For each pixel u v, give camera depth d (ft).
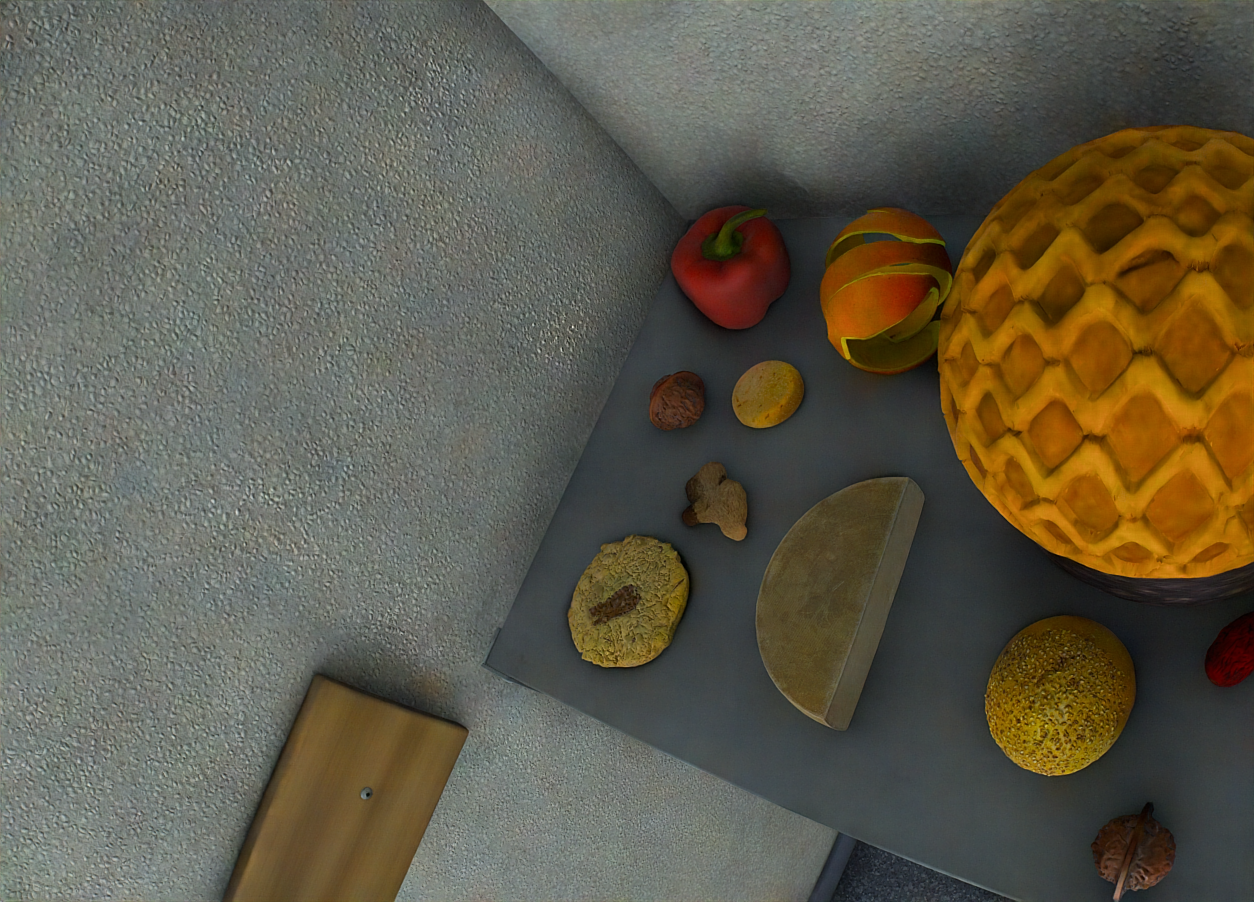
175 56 1.341
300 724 1.715
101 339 1.348
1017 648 1.188
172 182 1.396
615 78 1.932
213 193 1.461
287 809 1.682
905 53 1.475
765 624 1.482
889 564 1.422
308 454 1.703
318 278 1.660
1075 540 1.020
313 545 1.739
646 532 1.872
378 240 1.746
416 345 1.858
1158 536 0.927
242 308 1.549
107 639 1.417
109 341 1.360
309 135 1.585
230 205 1.492
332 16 1.560
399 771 1.896
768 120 1.855
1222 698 1.032
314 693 1.732
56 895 1.338
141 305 1.396
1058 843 1.090
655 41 1.749
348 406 1.757
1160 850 0.915
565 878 2.465
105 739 1.421
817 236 1.973
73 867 1.367
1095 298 0.916
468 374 1.972
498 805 2.223
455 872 2.138
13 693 1.275
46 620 1.321
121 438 1.404
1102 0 1.131
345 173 1.661
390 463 1.853
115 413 1.389
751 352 1.930
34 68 1.151
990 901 3.404
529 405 2.119
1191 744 1.032
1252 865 0.898
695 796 2.899
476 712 2.127
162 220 1.397
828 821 1.332
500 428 2.064
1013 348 1.040
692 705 1.600
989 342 1.070
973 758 1.237
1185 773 1.019
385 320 1.791
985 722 1.253
